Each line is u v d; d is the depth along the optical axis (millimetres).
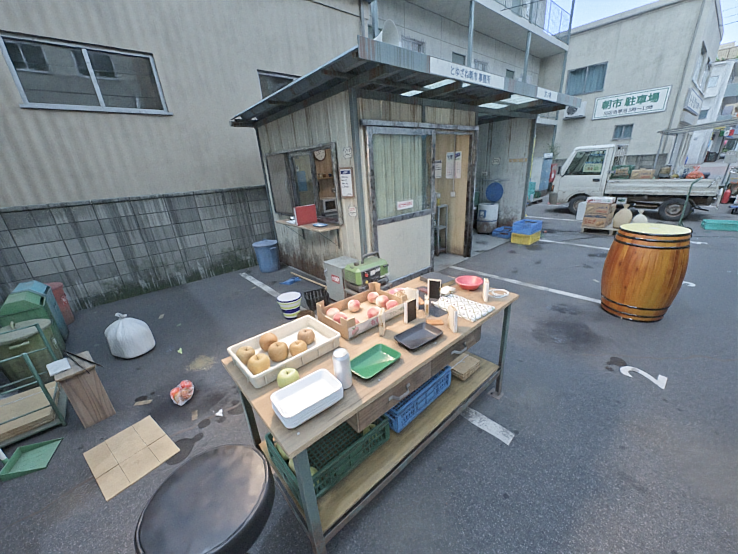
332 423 1024
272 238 5658
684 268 2729
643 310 2909
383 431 1543
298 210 3896
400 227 3924
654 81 12146
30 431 2038
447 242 5560
